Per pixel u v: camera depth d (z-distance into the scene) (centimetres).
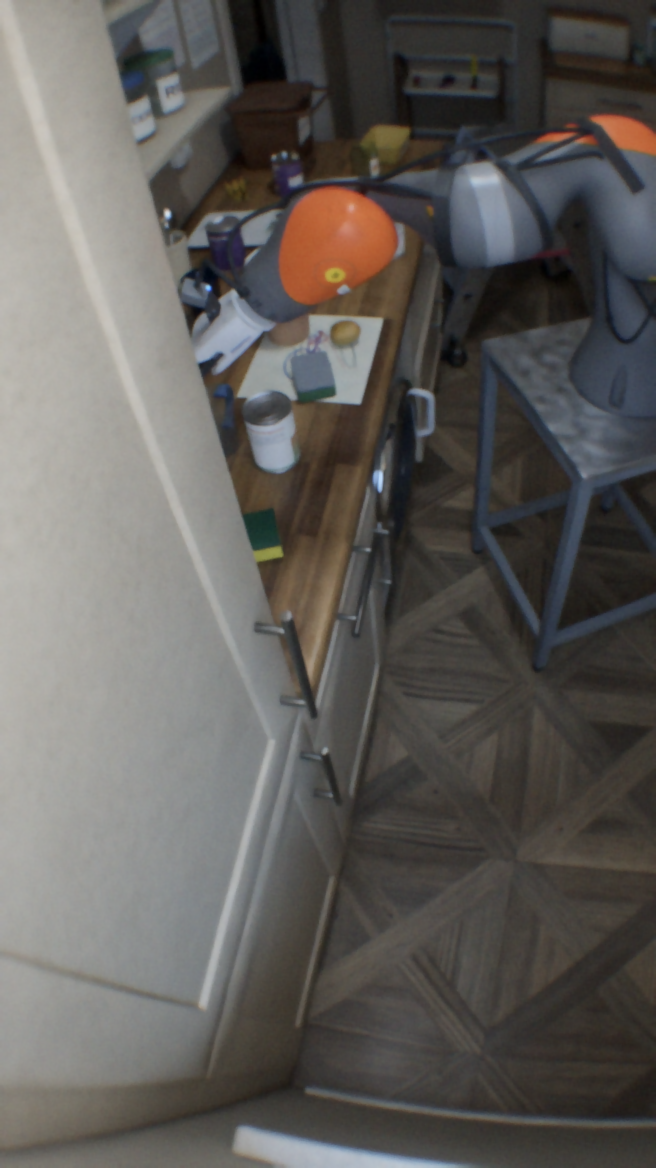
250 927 86.4
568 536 146.1
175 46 143.2
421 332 196.9
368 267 82.9
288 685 91.6
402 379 166.8
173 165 157.4
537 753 180.4
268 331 134.7
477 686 192.6
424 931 159.7
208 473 58.1
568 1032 141.3
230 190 176.8
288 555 108.8
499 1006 147.4
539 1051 139.9
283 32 246.2
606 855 163.5
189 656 60.8
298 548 109.3
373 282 145.3
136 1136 54.9
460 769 180.8
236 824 78.8
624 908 155.6
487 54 275.3
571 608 201.9
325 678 113.8
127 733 50.7
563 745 180.6
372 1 262.9
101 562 44.6
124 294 40.7
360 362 130.9
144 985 56.5
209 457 57.9
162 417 48.6
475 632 201.4
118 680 48.6
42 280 33.6
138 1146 51.1
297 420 124.2
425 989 151.9
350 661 138.5
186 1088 73.5
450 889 164.5
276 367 132.6
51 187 32.3
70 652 42.1
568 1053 138.5
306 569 107.1
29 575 37.1
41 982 38.8
